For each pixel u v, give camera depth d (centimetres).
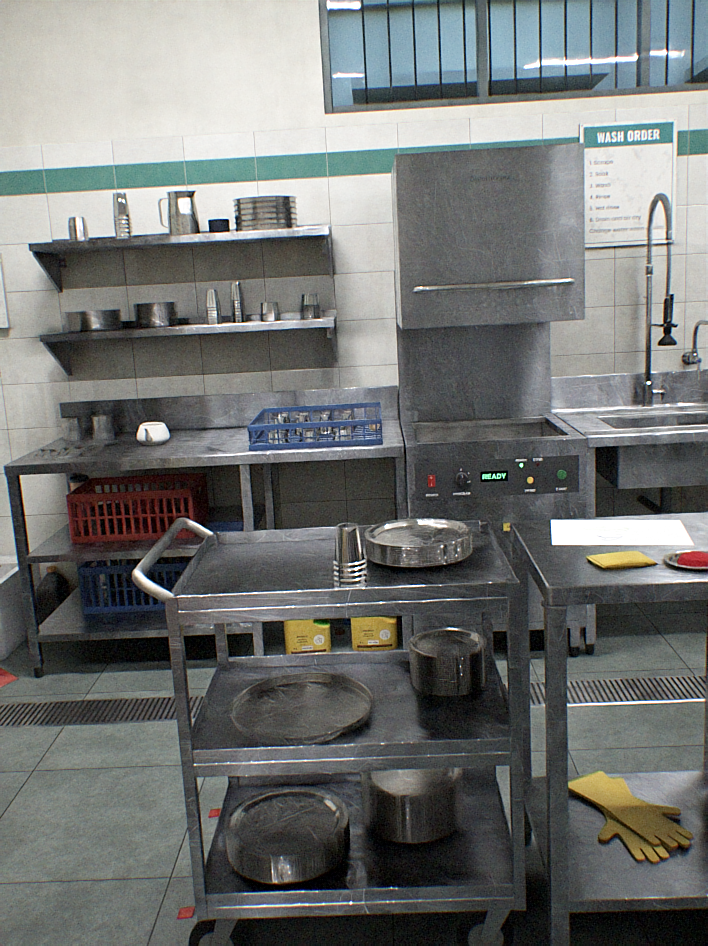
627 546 197.4
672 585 173.8
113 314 377.2
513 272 319.8
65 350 395.7
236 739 194.2
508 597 176.1
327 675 219.5
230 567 205.0
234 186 386.0
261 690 216.9
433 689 208.1
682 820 213.4
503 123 378.6
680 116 376.5
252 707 208.6
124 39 375.8
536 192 314.3
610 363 397.4
